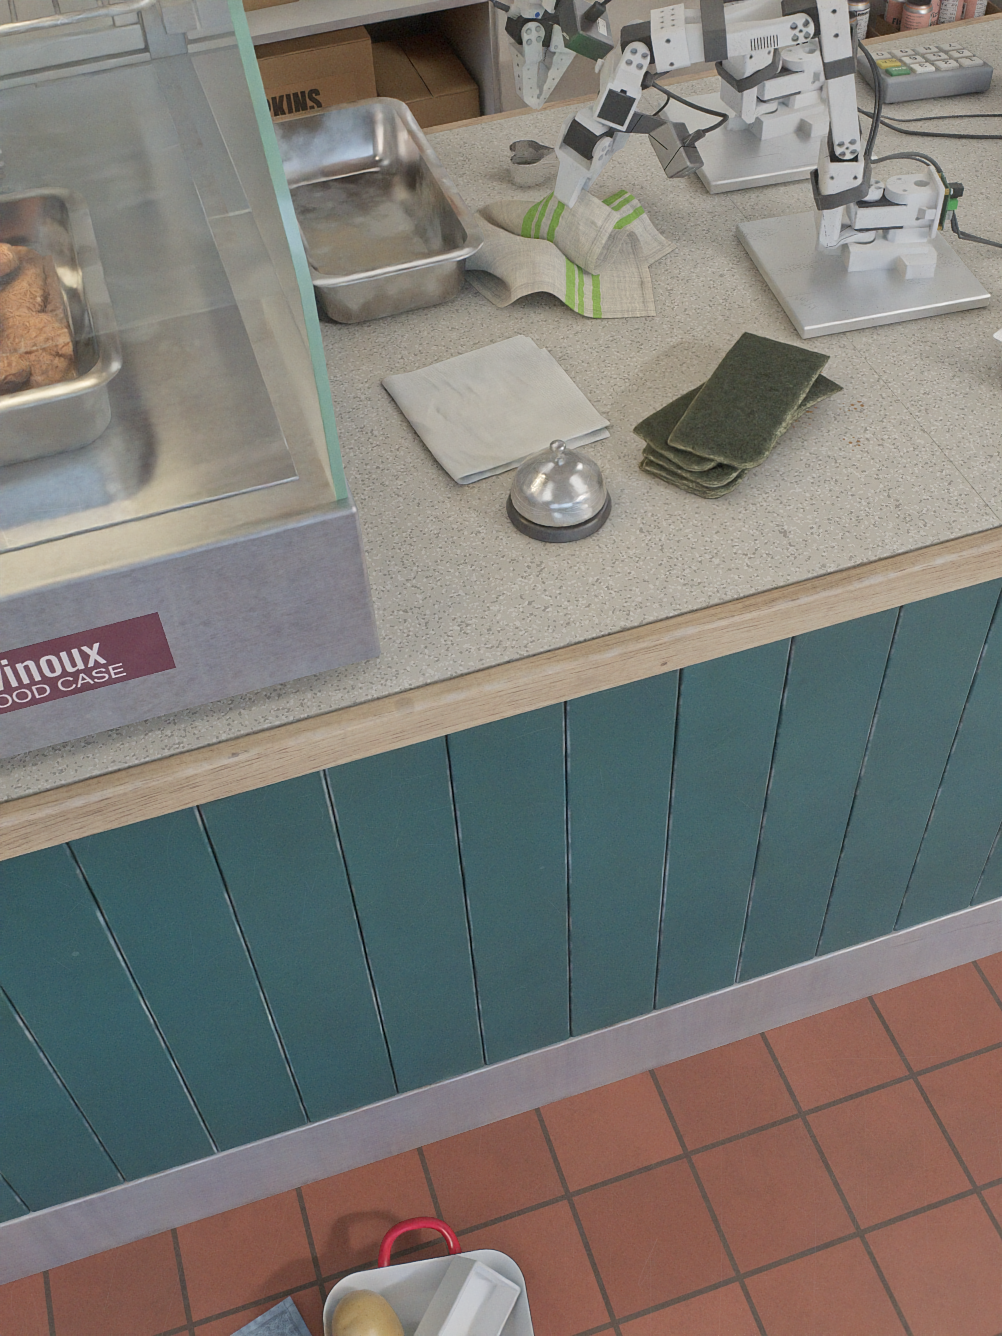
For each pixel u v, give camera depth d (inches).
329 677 40.72
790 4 45.67
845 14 44.80
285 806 45.81
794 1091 68.71
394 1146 66.74
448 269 51.11
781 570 42.73
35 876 44.36
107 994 50.31
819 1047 70.16
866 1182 65.61
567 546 43.83
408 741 40.82
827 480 45.29
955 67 60.55
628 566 43.14
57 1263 64.43
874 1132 67.17
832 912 63.88
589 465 43.84
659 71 46.62
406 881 51.15
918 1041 70.12
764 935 63.37
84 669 36.51
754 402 45.72
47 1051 51.73
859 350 49.70
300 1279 63.88
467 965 56.89
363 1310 59.49
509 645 41.22
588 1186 66.10
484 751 47.06
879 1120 67.54
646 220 54.53
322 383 33.06
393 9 105.30
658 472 45.38
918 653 51.06
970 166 57.46
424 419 47.74
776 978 66.75
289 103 110.85
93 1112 55.92
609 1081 69.17
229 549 35.18
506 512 44.99
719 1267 63.39
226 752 39.07
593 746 48.82
